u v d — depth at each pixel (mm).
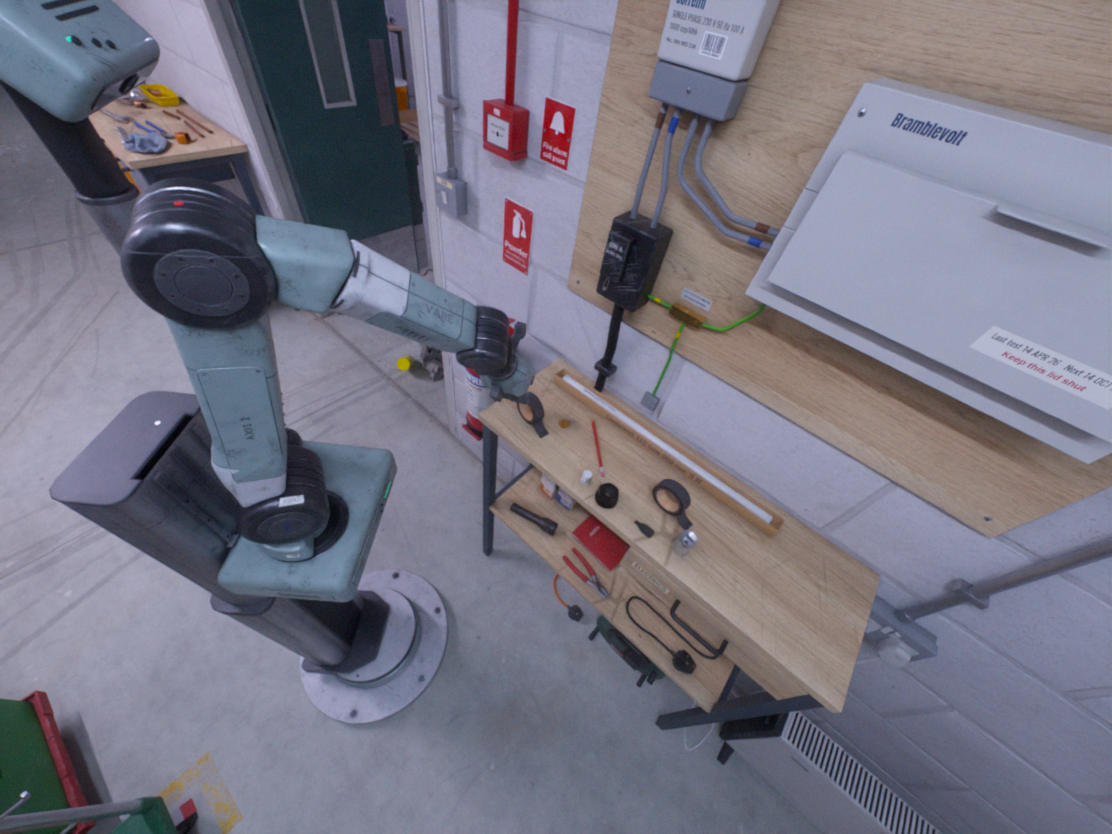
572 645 1508
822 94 523
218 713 1266
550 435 984
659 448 963
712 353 823
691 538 811
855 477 781
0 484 1630
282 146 1843
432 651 1401
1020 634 732
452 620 1513
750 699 906
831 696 695
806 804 1191
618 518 863
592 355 1084
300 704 1304
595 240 866
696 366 886
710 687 1087
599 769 1290
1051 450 558
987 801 995
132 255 302
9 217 2772
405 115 4587
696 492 930
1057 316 410
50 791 999
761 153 597
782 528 896
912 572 807
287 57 1662
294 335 2376
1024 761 867
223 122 1894
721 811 1261
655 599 1218
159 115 1941
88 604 1407
